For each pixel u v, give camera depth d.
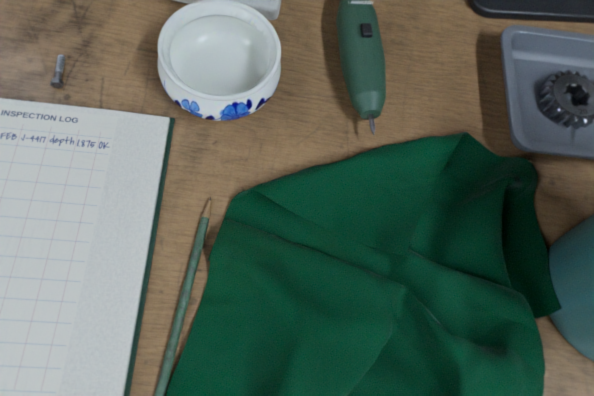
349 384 0.388
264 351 0.392
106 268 0.403
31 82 0.470
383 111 0.505
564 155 0.501
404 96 0.516
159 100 0.479
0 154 0.428
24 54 0.480
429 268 0.422
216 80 0.489
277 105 0.493
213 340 0.400
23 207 0.413
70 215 0.415
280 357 0.382
